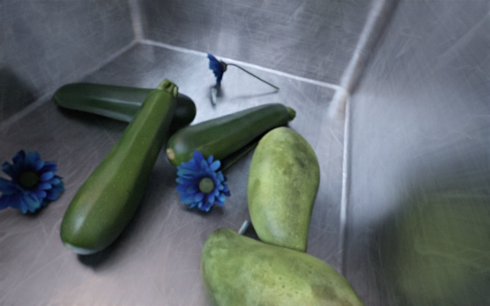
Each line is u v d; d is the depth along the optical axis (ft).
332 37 1.489
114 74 1.477
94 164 1.020
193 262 0.803
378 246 0.669
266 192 0.827
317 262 0.624
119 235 0.835
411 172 0.622
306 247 0.798
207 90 1.468
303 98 1.525
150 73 1.526
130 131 0.893
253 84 1.569
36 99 1.221
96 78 1.429
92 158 1.040
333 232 0.932
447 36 0.653
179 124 1.133
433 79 0.655
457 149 0.487
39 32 1.161
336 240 0.911
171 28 1.710
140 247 0.816
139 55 1.660
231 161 1.114
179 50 1.768
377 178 0.810
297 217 0.798
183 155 0.919
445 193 0.482
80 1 1.313
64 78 1.333
